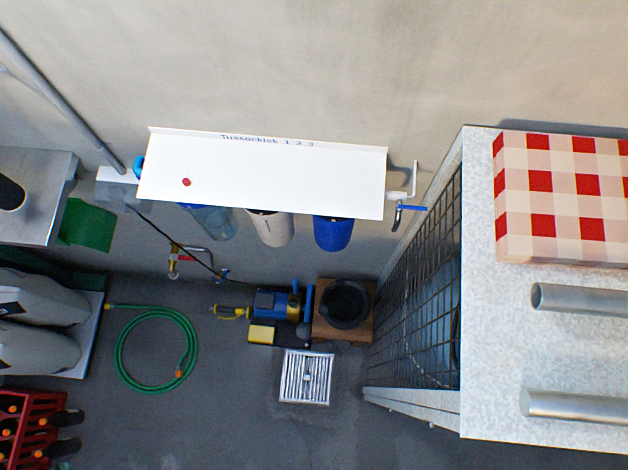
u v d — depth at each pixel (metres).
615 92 0.667
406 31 0.596
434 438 2.131
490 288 0.696
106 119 0.892
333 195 0.876
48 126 0.942
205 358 2.246
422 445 2.123
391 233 1.364
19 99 0.853
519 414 0.643
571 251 0.667
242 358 2.244
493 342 0.673
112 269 2.329
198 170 0.893
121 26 0.640
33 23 0.652
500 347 0.671
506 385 0.655
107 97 0.817
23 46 0.703
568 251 0.667
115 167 1.055
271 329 2.176
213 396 2.194
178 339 2.274
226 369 2.230
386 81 0.697
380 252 1.563
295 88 0.737
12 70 0.766
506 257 0.682
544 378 0.657
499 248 0.701
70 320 2.082
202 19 0.613
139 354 2.254
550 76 0.649
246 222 1.403
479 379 0.658
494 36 0.589
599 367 0.661
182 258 1.682
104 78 0.763
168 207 1.344
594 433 0.635
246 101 0.786
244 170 0.893
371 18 0.581
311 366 2.311
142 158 0.933
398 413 2.164
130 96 0.807
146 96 0.802
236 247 1.688
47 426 2.057
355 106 0.768
